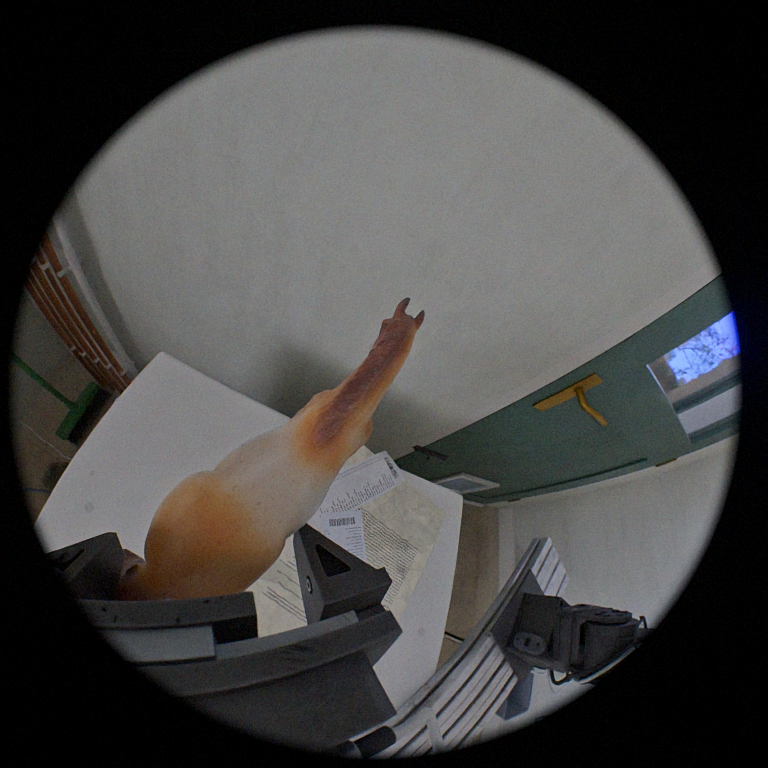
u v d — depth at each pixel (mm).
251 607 51
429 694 219
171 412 275
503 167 205
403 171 231
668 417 463
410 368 513
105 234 316
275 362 579
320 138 211
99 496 194
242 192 267
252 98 173
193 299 442
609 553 814
